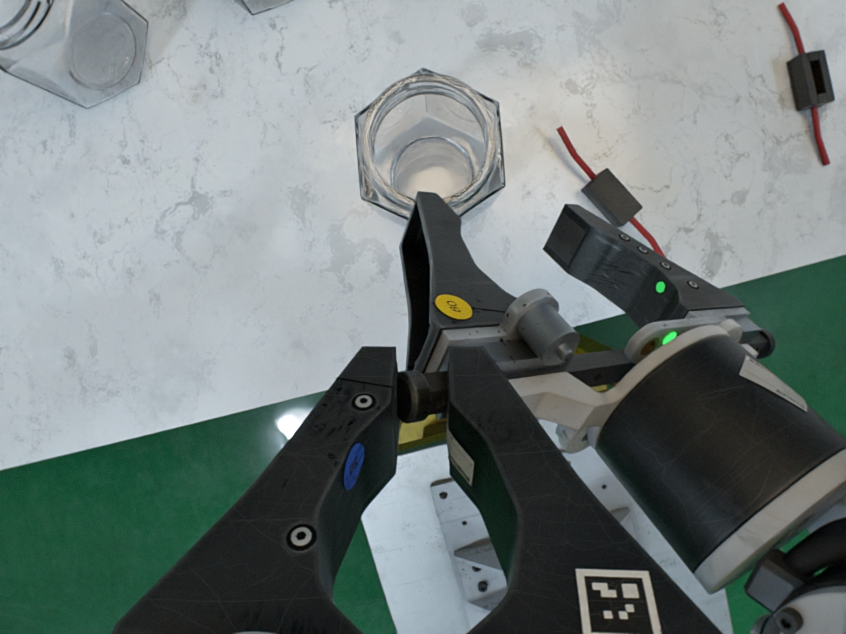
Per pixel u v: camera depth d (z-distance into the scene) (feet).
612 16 1.095
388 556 1.988
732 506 0.438
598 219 0.835
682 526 0.475
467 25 1.111
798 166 1.100
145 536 3.684
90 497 3.682
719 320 0.590
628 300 0.801
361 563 3.623
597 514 0.334
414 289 0.668
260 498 0.350
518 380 0.506
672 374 0.504
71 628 3.775
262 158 1.151
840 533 0.421
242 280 1.173
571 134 1.118
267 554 0.318
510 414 0.405
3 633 3.813
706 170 1.111
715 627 0.274
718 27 1.086
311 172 1.149
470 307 0.527
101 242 1.181
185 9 1.134
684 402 0.488
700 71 1.095
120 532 3.691
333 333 1.173
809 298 3.355
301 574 0.308
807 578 0.431
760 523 0.421
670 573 1.945
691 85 1.099
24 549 3.743
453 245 0.619
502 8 1.105
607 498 1.901
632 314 0.797
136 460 3.643
